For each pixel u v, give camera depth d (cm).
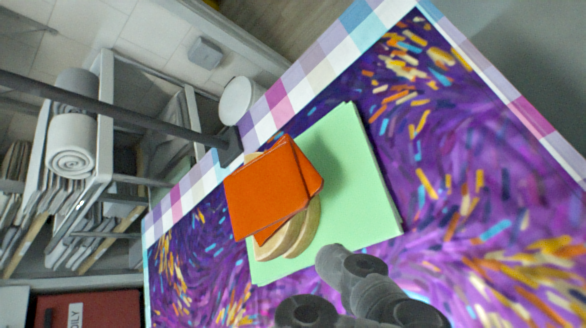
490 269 25.7
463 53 30.9
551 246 23.4
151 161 134.7
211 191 56.7
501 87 28.0
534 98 89.3
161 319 59.4
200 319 51.1
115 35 114.2
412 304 12.3
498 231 25.9
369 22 39.9
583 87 82.4
